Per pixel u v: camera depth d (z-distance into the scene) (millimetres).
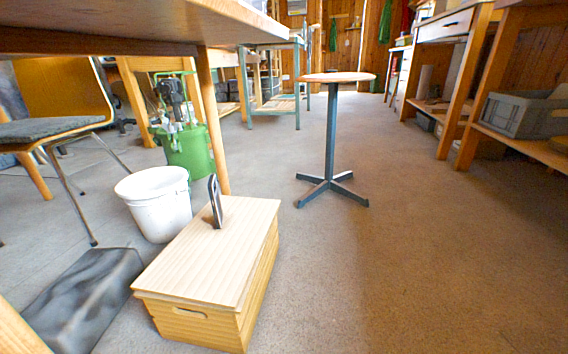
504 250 854
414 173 1441
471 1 1244
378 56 4545
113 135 2620
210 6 292
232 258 594
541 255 825
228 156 1862
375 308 680
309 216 1096
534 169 1412
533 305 666
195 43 712
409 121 2570
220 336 561
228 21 377
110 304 672
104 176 1625
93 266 716
